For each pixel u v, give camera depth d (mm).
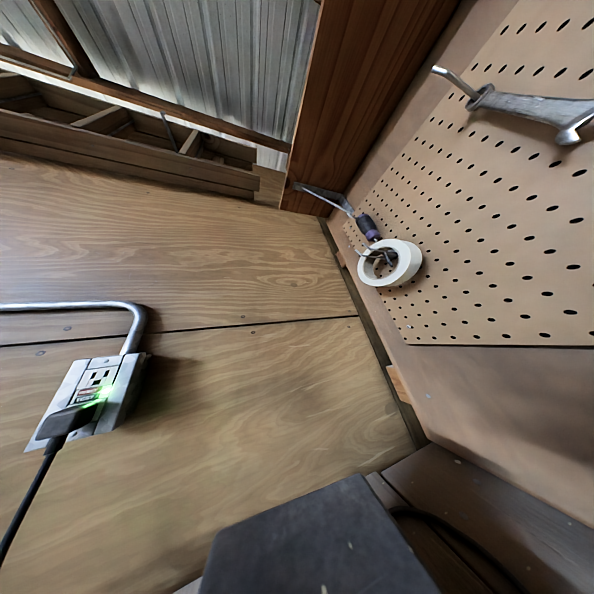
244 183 535
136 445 199
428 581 64
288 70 839
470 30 202
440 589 62
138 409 216
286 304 386
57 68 697
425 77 254
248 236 487
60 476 172
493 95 160
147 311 287
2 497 156
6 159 385
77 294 271
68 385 182
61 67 716
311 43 764
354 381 328
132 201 428
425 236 240
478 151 183
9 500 157
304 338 349
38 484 136
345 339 379
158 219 419
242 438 230
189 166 465
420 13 215
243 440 230
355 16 212
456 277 205
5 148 380
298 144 345
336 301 441
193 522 180
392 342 323
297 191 456
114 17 660
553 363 151
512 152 159
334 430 269
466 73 192
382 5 207
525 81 151
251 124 1057
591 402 134
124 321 268
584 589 108
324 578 68
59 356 223
